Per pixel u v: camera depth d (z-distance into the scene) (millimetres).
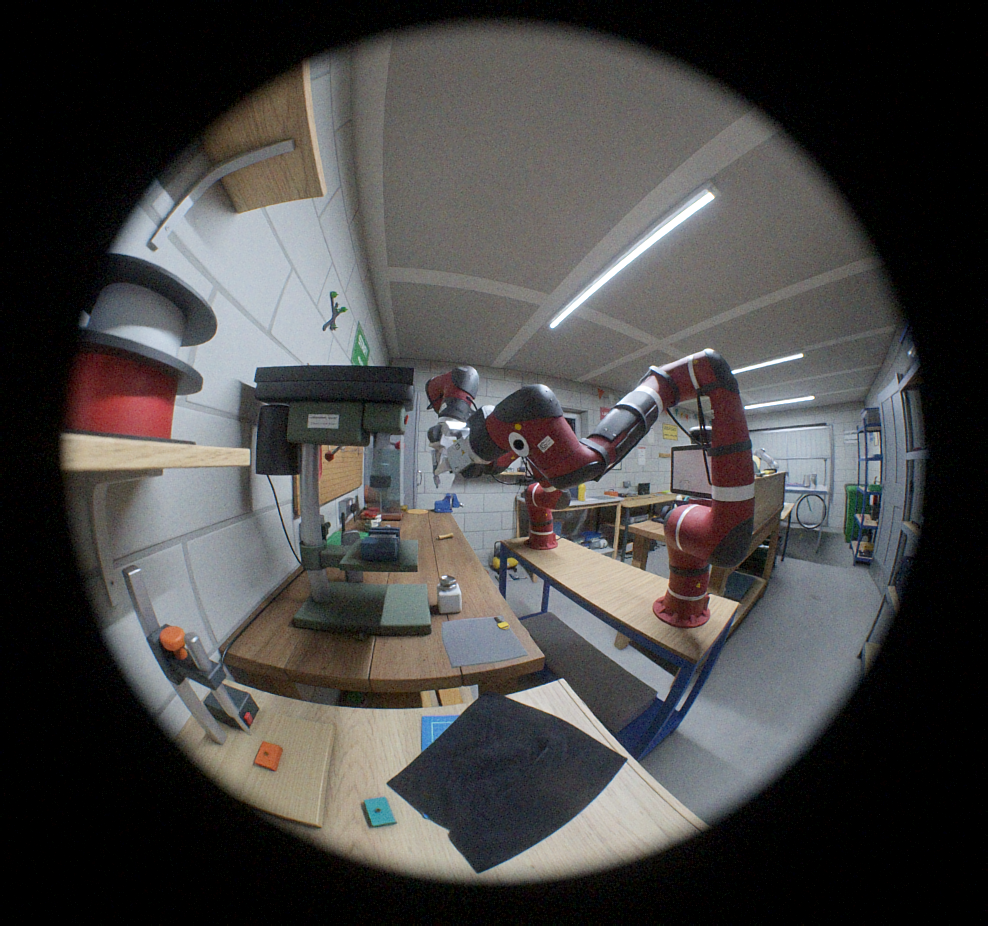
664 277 1024
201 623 156
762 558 1429
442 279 1277
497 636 423
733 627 863
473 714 249
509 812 76
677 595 535
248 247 227
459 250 1035
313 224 416
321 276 596
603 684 718
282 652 246
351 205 582
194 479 218
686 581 523
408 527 1228
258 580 370
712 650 483
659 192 503
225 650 172
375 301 1428
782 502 1180
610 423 442
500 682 358
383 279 1212
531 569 1109
